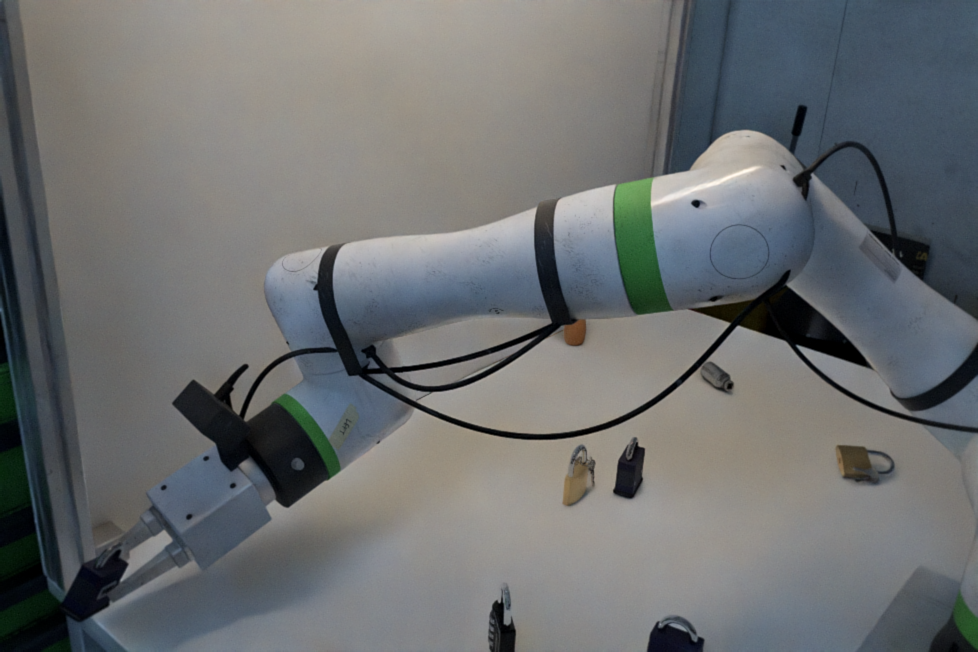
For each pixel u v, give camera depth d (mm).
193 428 1163
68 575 1040
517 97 1452
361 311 942
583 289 864
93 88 944
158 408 1115
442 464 1316
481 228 927
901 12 3308
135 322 1058
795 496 1286
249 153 1108
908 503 1284
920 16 3274
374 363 1008
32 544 1184
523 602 1065
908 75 3350
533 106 1488
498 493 1258
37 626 1217
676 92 1742
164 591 1053
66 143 939
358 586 1076
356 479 1272
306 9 1110
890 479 1337
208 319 1133
